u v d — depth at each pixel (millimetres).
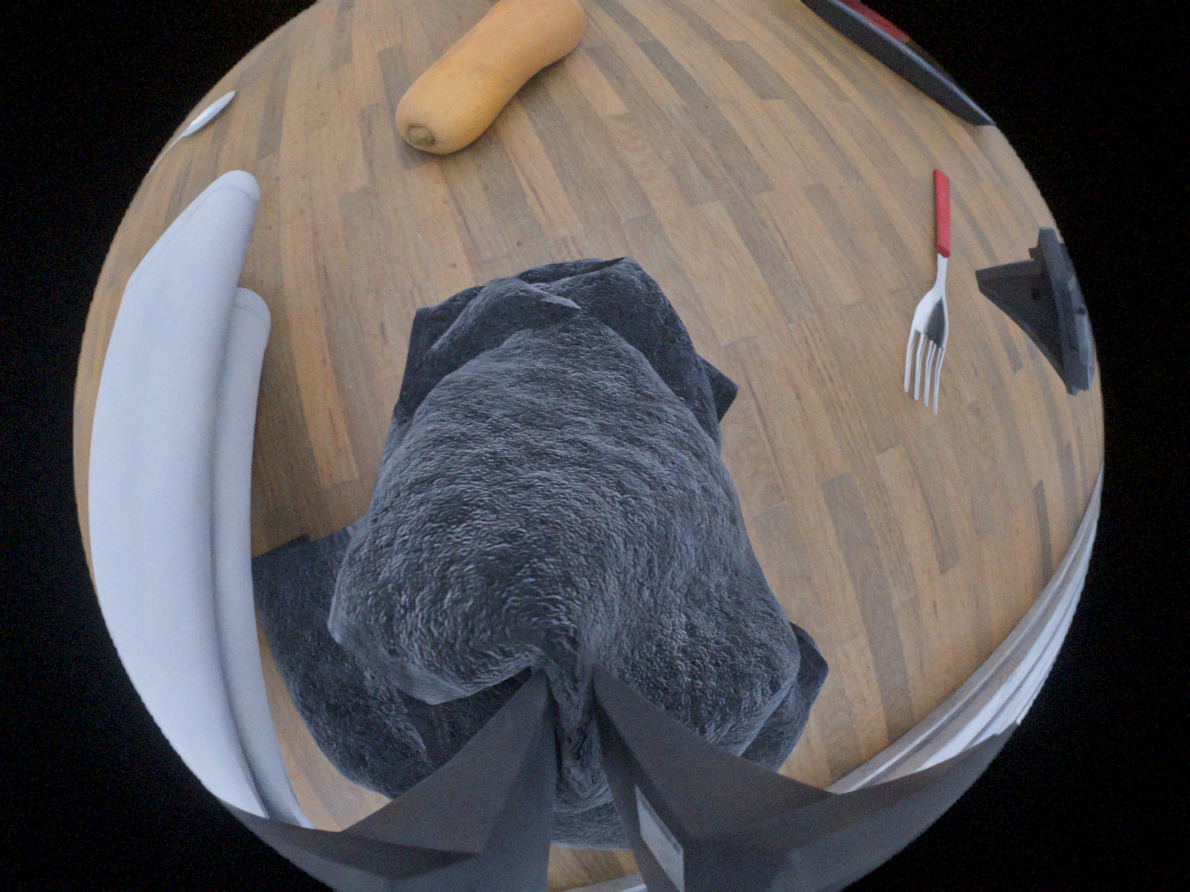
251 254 214
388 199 223
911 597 204
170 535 85
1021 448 223
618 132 238
